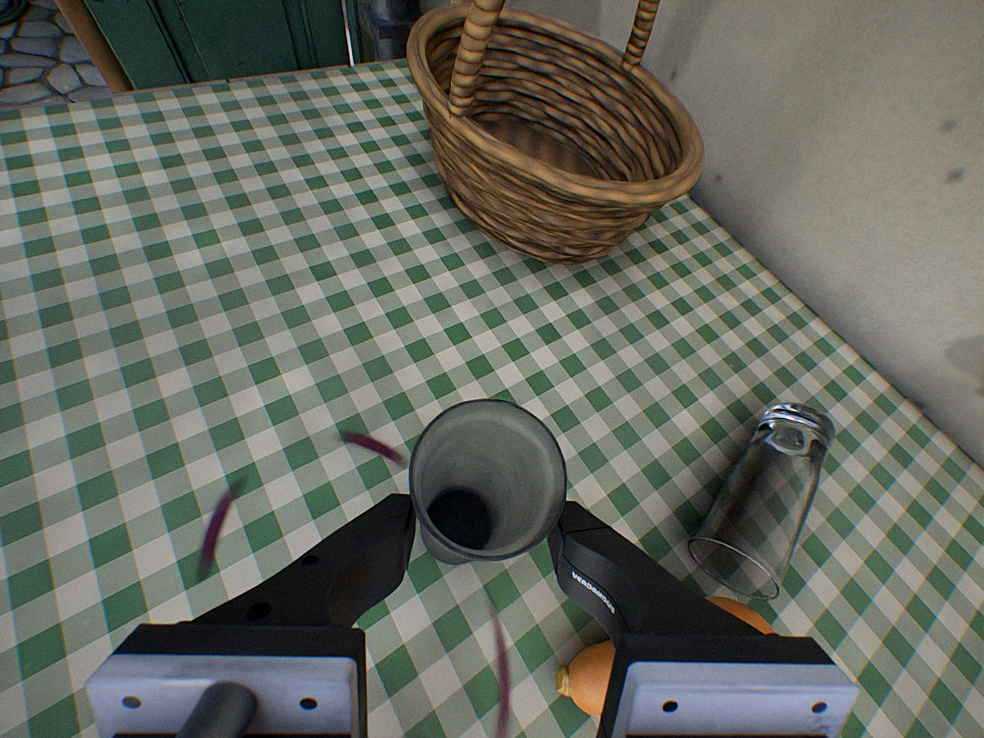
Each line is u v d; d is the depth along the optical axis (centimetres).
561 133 45.3
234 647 7.0
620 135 40.7
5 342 26.5
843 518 30.6
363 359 30.3
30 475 23.2
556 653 23.4
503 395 30.8
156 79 97.5
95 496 23.3
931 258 35.5
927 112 32.1
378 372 30.0
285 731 6.9
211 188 35.7
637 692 6.9
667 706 7.1
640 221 34.0
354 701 7.0
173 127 38.6
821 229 41.4
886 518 31.2
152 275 30.7
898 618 27.7
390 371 30.2
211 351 28.6
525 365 32.4
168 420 25.9
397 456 27.2
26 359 26.2
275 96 43.4
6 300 27.9
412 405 29.2
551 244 35.0
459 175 34.9
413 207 38.8
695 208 46.4
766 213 45.1
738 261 43.1
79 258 30.3
